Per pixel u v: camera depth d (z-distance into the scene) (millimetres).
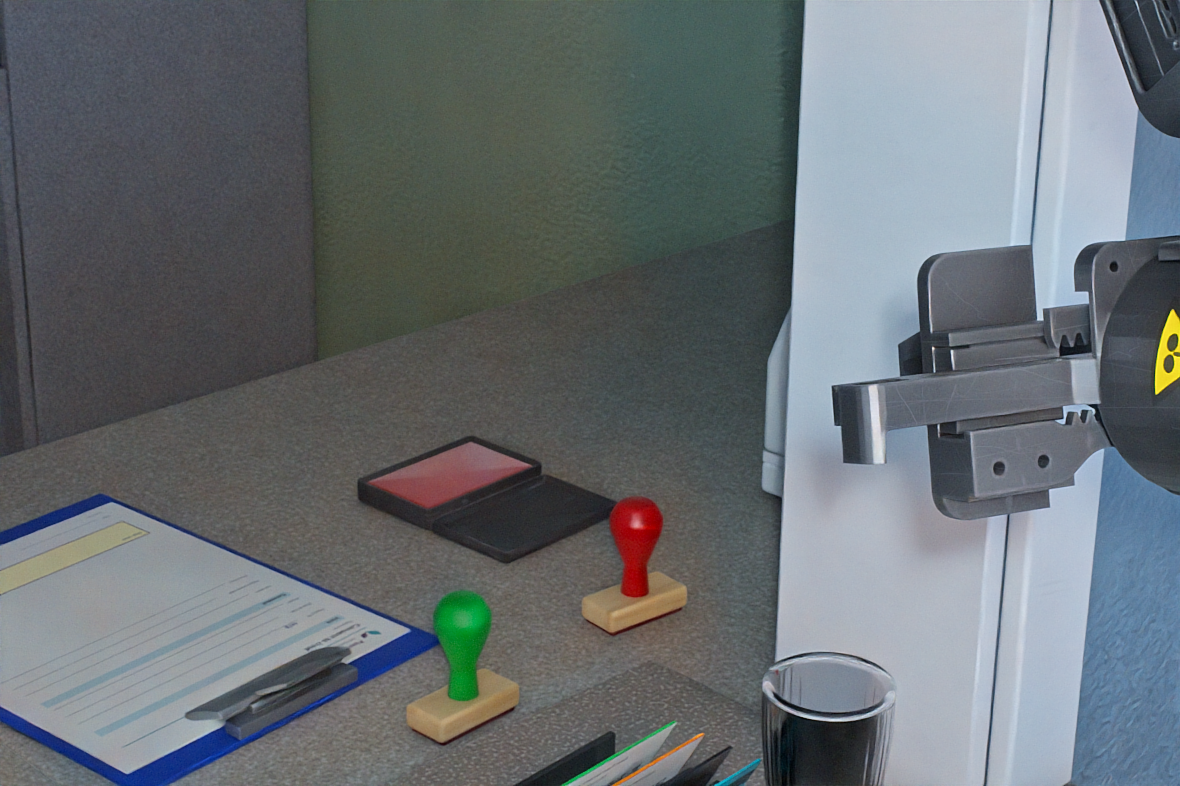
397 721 1270
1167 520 1127
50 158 2741
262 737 1252
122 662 1319
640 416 1694
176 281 2923
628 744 1133
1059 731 1077
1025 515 1010
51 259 2780
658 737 1046
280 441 1640
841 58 1004
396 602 1406
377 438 1648
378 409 1700
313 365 1783
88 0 2719
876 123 999
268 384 1744
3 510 1523
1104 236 987
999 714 1050
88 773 1214
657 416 1694
